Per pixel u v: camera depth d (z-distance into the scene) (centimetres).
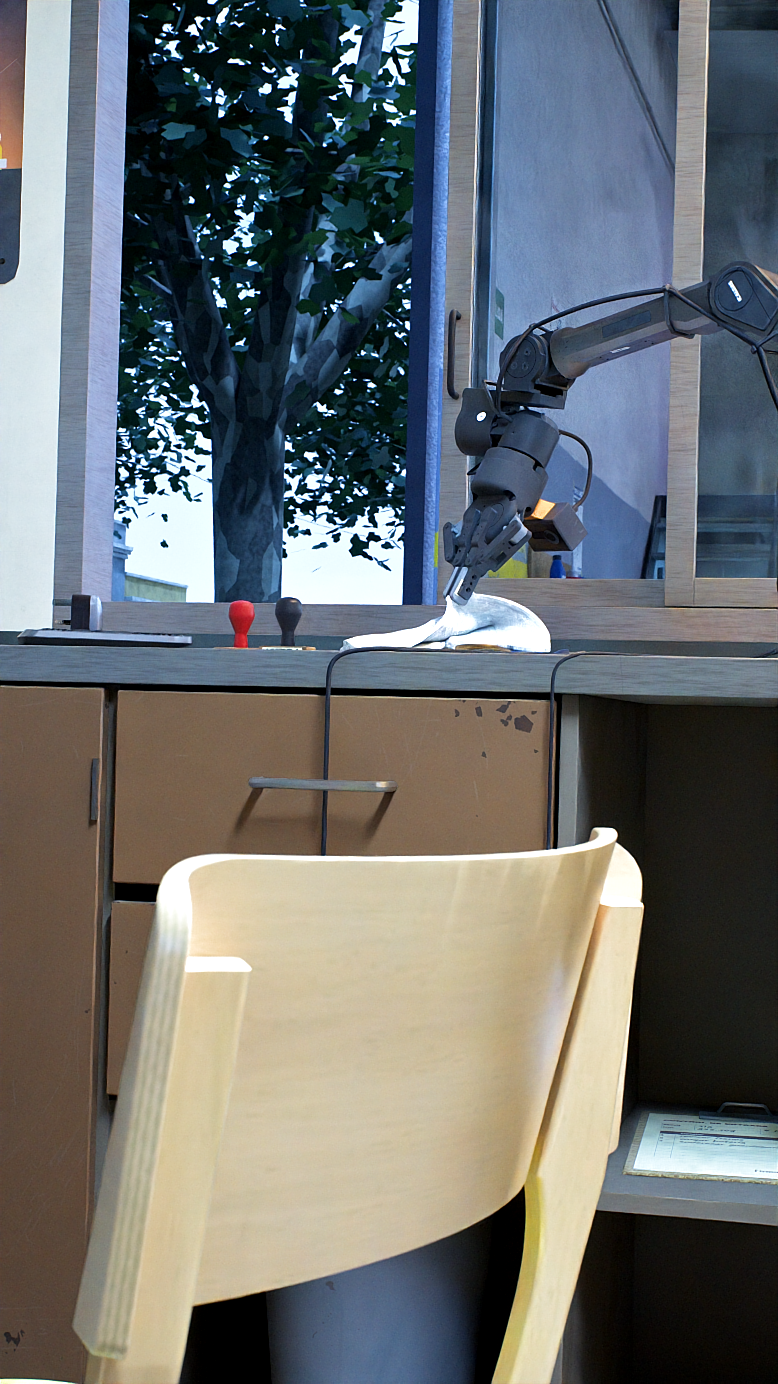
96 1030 199.5
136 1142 75.5
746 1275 233.9
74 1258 198.6
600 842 100.6
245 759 195.4
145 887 208.3
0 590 261.0
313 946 81.5
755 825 234.9
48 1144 199.5
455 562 218.3
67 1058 199.2
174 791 197.1
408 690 197.2
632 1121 224.5
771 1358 233.0
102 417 263.4
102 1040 200.3
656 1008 237.3
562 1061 111.4
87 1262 78.6
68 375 259.3
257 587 1394.3
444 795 190.3
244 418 1389.9
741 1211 186.3
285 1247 84.5
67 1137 199.1
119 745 198.7
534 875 91.4
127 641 210.4
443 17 754.8
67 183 260.0
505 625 219.7
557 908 94.8
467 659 189.8
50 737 200.5
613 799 212.3
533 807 188.2
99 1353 75.7
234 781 195.6
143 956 197.5
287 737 194.4
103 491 264.3
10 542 260.8
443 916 86.2
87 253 259.1
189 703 196.9
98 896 199.2
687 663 184.6
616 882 113.1
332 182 1223.0
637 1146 209.2
